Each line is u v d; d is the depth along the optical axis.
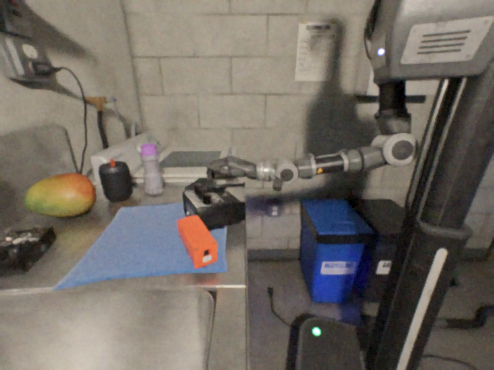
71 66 0.825
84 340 0.441
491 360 1.155
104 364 0.465
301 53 1.272
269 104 1.373
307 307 1.391
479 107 0.451
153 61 1.281
